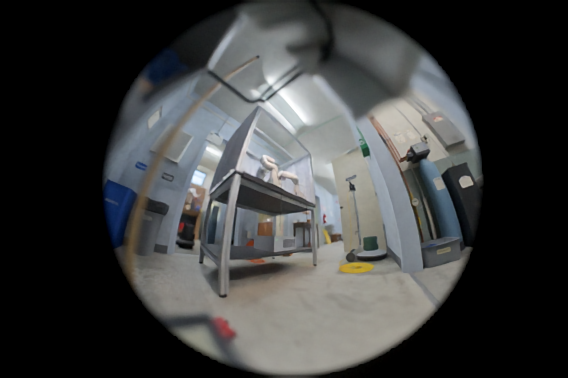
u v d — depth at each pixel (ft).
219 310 0.965
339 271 2.986
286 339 0.646
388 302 0.948
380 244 4.770
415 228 1.856
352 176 7.462
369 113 0.620
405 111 3.881
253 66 4.027
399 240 2.056
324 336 0.658
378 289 1.414
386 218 3.838
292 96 5.838
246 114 6.811
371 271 2.414
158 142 2.901
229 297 1.386
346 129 7.990
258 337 0.640
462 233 1.251
